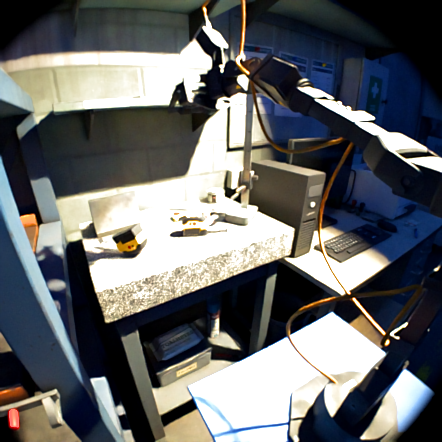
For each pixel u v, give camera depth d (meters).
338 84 1.309
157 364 1.003
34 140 0.687
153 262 0.637
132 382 1.260
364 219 1.268
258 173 0.992
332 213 1.351
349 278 0.822
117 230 0.796
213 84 0.427
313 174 0.801
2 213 0.213
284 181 0.881
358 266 0.884
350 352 0.517
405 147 0.212
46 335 0.286
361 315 1.051
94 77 0.759
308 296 1.834
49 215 0.798
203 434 1.025
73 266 0.913
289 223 0.912
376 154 0.219
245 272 0.809
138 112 0.878
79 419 0.377
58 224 0.791
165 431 1.038
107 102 0.614
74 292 0.958
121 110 0.847
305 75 1.153
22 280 0.247
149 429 1.045
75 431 0.385
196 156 1.069
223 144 1.111
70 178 0.857
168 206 1.015
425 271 2.033
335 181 1.203
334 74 1.245
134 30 0.750
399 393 0.415
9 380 0.298
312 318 1.635
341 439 0.314
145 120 0.903
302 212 0.846
